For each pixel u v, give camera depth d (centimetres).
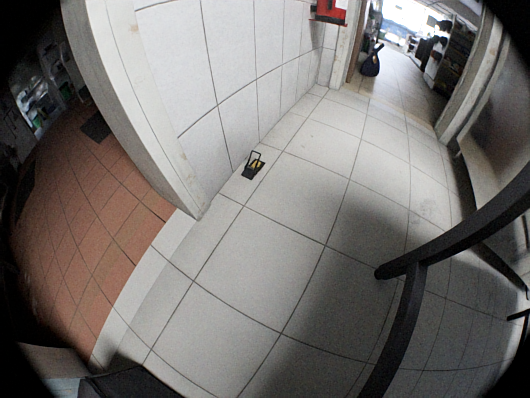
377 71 131.4
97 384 10.7
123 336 35.9
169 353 36.0
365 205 62.5
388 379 17.5
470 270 44.0
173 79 27.7
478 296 36.1
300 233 57.4
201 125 42.3
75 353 23.0
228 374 34.4
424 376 25.3
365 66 125.8
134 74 19.1
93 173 72.7
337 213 60.9
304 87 97.8
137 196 64.4
